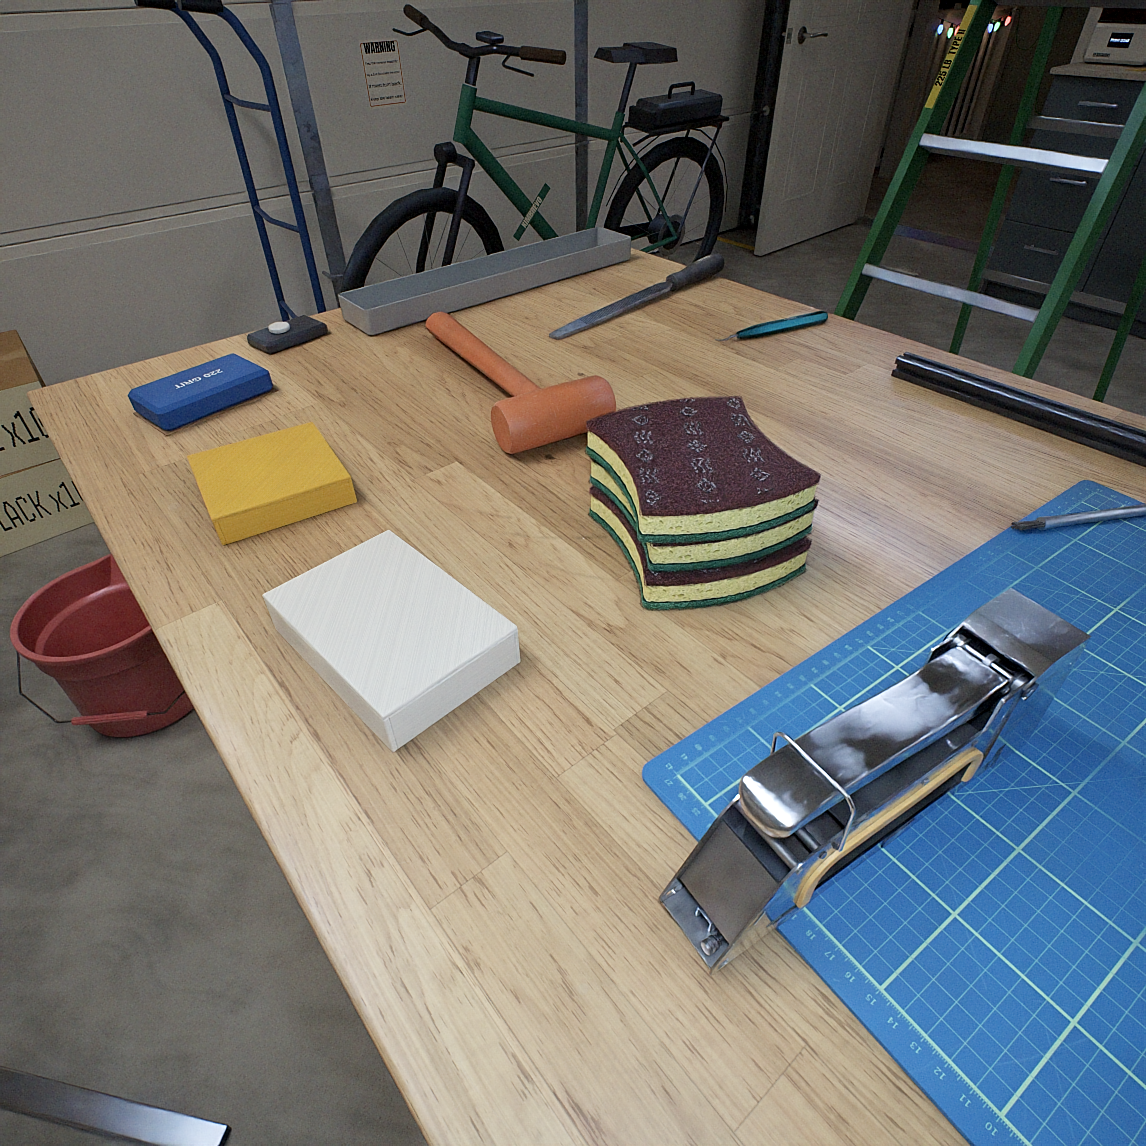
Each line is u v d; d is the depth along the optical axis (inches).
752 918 10.79
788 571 18.44
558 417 22.99
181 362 29.55
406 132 105.14
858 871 12.58
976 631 12.57
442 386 27.53
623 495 19.15
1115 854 12.75
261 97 91.58
